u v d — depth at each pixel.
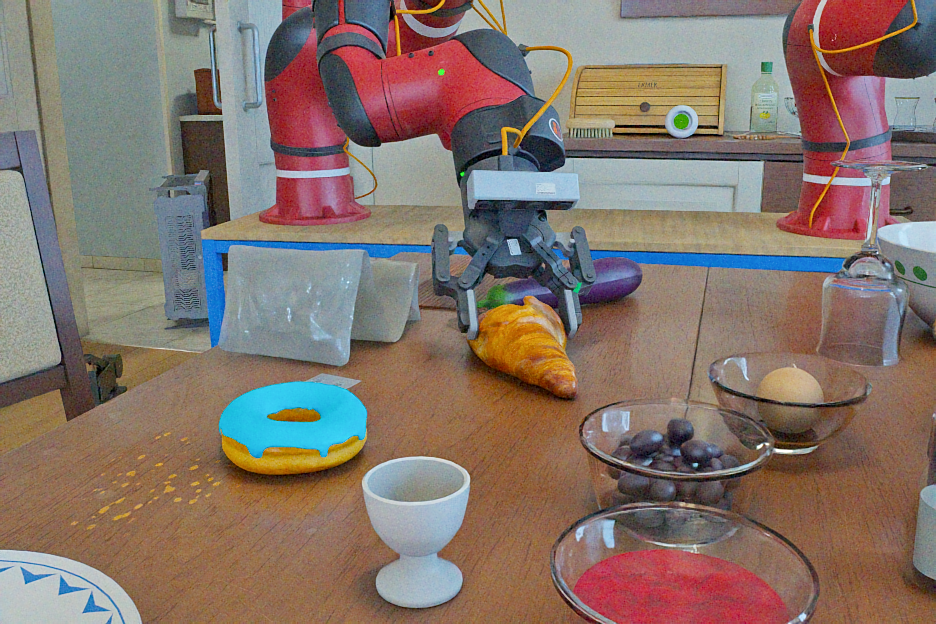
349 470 0.529
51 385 1.231
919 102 2.288
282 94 1.461
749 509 0.472
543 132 0.755
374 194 2.841
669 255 1.313
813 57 1.252
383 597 0.394
